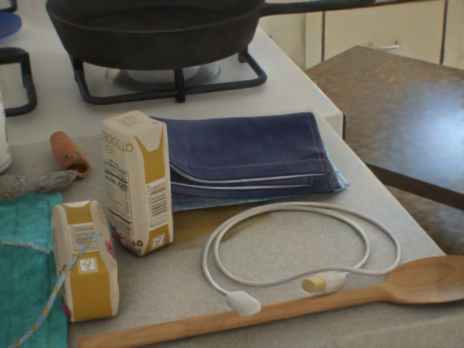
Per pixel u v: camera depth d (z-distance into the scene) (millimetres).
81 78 1067
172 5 1206
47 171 844
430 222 2223
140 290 669
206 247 711
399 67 2371
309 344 610
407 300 636
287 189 777
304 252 710
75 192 806
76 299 620
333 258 701
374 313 637
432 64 2384
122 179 679
